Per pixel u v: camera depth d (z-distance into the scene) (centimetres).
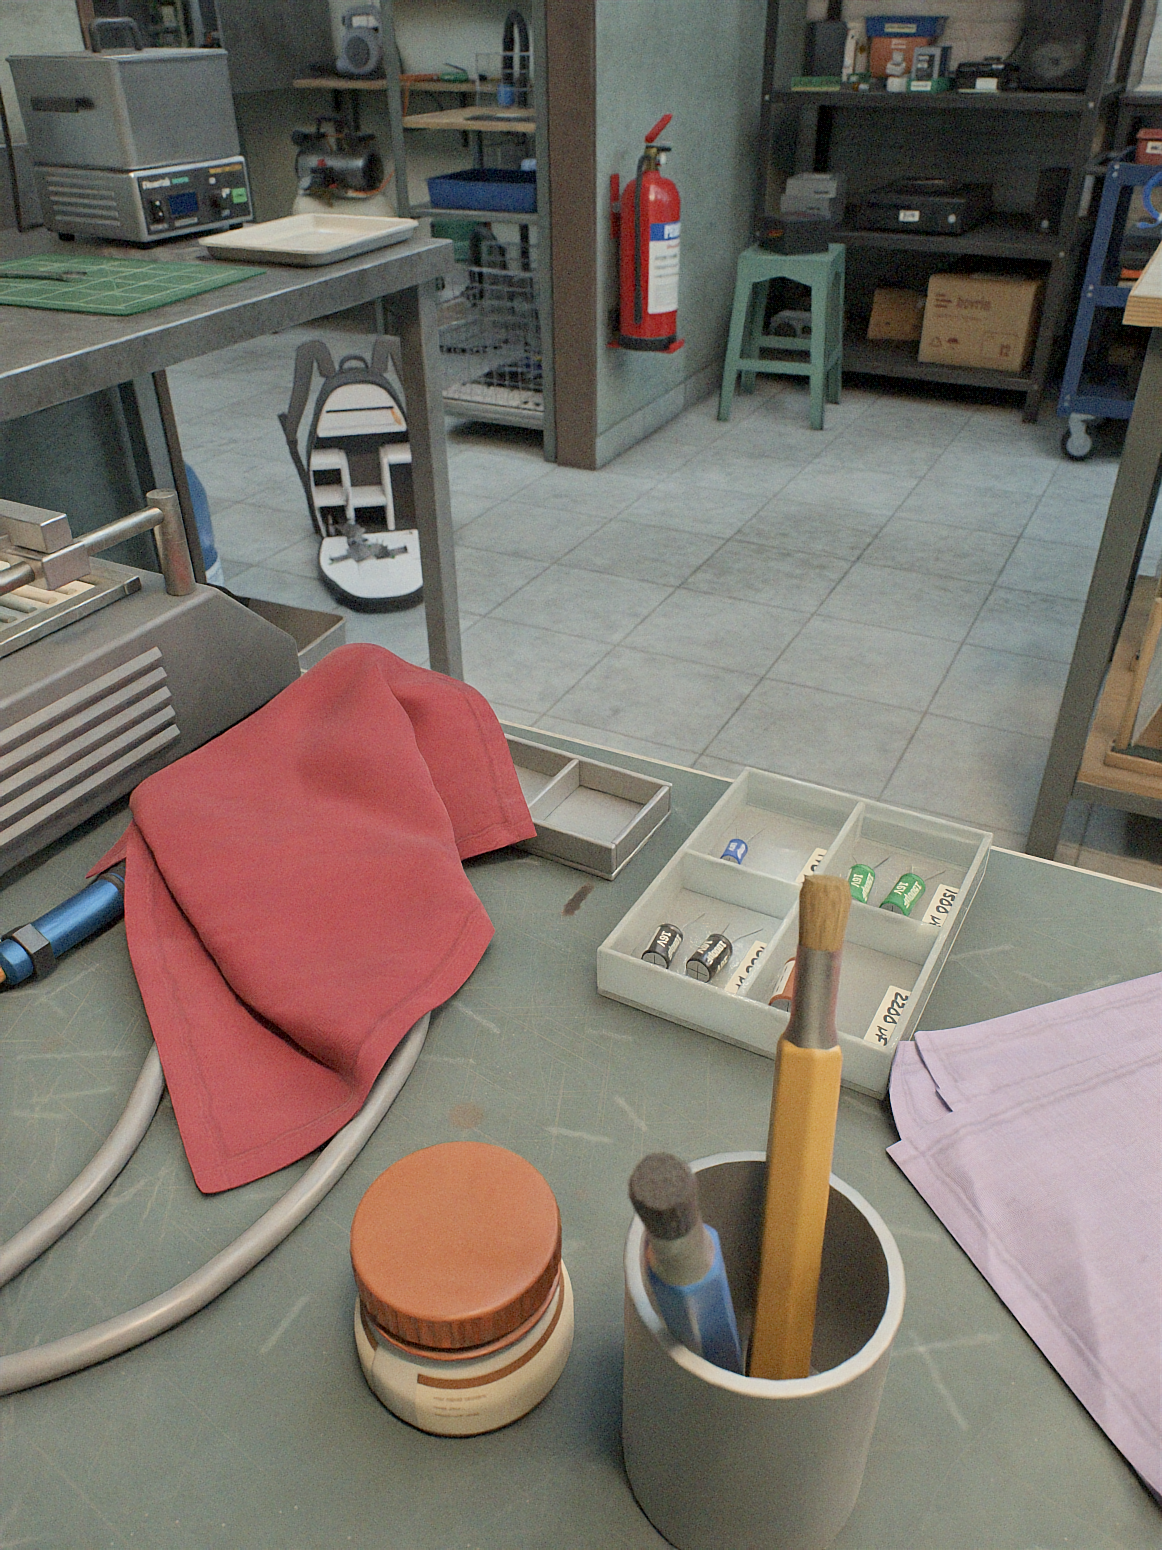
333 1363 29.2
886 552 269.4
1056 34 310.6
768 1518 23.8
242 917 40.2
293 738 47.6
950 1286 30.7
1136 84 344.4
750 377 372.7
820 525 283.4
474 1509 26.3
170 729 49.6
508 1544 25.7
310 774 46.3
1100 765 163.6
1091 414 308.1
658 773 51.0
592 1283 30.9
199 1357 29.4
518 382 348.8
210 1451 27.5
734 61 333.8
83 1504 26.5
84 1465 27.2
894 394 373.7
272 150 482.9
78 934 41.3
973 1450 27.3
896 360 361.5
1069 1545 25.6
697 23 307.9
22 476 162.0
